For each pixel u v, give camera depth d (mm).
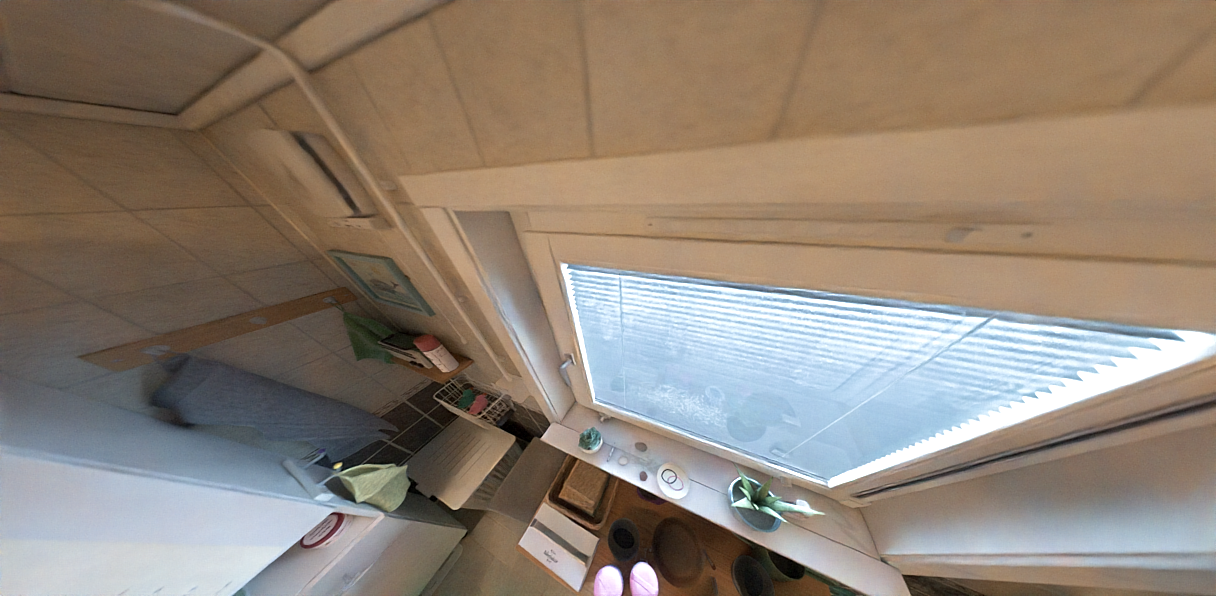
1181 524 246
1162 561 254
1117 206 127
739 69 149
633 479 691
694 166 181
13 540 299
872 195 153
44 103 379
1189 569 242
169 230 493
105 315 458
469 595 983
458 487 959
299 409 656
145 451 415
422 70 228
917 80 127
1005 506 369
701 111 168
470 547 1117
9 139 369
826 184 158
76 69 306
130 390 495
